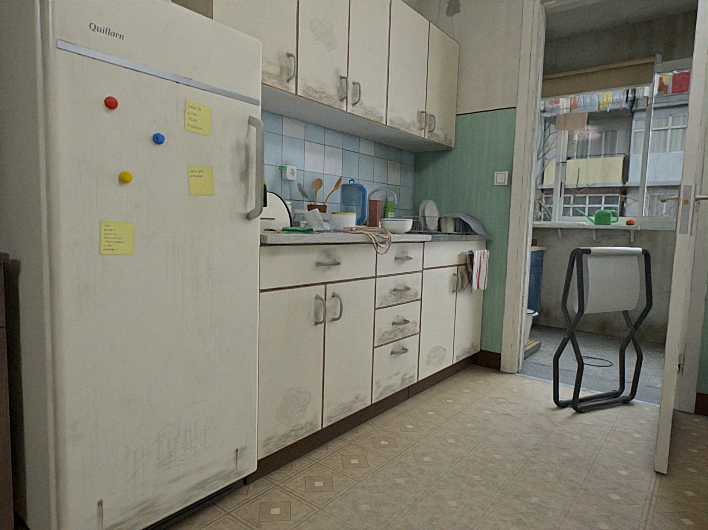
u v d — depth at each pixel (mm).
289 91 1813
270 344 1505
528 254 2848
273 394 1534
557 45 4092
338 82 2037
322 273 1679
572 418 2177
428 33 2605
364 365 1938
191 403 1241
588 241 4023
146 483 1156
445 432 1988
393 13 2323
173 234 1159
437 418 2131
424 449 1831
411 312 2212
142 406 1131
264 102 1966
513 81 2740
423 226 2856
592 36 3918
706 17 1537
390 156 2936
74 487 1021
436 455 1786
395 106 2404
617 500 1521
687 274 2269
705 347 2240
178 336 1194
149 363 1137
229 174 1277
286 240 1469
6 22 1057
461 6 2916
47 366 1019
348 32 2062
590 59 3936
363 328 1910
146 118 1081
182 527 1322
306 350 1645
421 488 1557
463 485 1582
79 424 1019
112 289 1051
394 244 2045
